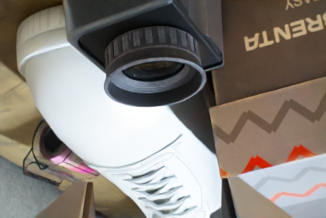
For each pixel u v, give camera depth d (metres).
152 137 0.476
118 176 0.503
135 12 0.336
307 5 0.436
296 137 0.401
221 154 0.416
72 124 0.457
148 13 0.340
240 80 0.434
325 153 0.391
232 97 0.432
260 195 0.203
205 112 0.527
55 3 0.461
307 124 0.401
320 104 0.403
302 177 0.421
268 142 0.407
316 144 0.395
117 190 0.793
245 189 0.208
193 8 0.369
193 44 0.357
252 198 0.201
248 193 0.205
